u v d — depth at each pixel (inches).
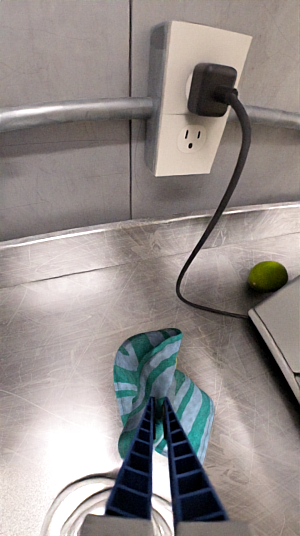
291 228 14.41
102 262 11.62
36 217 9.03
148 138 6.75
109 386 8.14
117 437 6.97
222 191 10.85
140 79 5.46
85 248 10.12
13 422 7.02
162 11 4.04
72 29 3.99
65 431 6.99
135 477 2.65
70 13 3.71
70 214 9.48
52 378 8.21
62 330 9.62
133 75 5.32
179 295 9.95
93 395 7.88
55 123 5.44
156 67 4.65
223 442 6.87
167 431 3.87
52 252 9.67
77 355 8.90
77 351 9.01
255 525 5.11
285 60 5.50
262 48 5.12
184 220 10.33
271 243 14.37
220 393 8.04
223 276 12.14
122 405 7.61
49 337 9.37
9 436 6.69
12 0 3.32
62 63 4.59
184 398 6.83
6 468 5.99
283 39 4.95
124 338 9.50
